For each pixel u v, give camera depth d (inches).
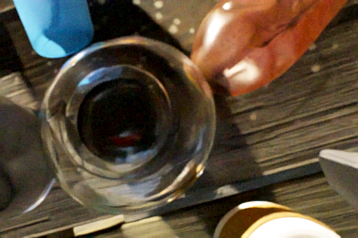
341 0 8.59
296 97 9.85
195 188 10.15
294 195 9.55
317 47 9.89
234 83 8.55
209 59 8.37
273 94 10.00
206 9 10.73
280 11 7.92
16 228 11.23
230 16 8.21
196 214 10.06
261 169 9.82
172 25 10.91
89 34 10.36
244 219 7.35
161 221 10.25
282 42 8.08
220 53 8.20
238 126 10.10
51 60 11.70
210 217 9.96
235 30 8.07
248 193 9.87
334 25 9.86
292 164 9.67
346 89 9.59
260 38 7.96
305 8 8.01
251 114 10.06
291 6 7.94
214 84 8.59
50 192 11.12
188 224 10.07
